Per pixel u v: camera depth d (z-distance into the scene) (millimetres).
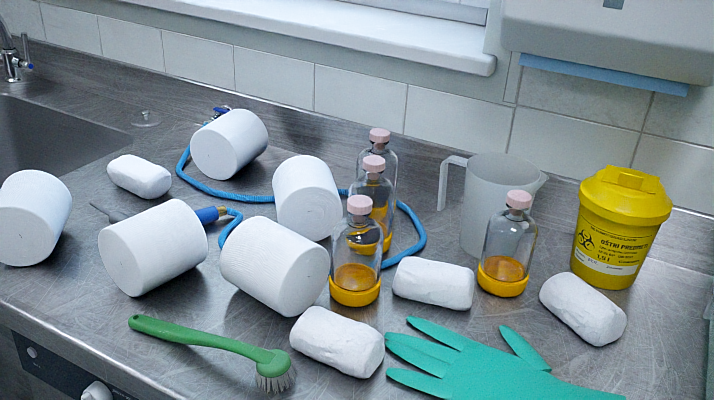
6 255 901
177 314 843
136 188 1085
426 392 736
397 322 851
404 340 808
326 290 905
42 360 914
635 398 753
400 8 1250
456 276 866
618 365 800
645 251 904
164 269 846
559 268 982
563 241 1052
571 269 982
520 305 897
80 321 822
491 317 870
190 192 1134
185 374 750
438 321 858
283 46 1216
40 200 905
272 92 1274
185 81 1364
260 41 1238
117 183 1118
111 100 1502
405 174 1185
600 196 883
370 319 854
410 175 1181
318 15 1194
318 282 857
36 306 843
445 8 1204
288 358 732
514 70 1009
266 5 1245
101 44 1467
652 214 858
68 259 939
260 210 1091
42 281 890
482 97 1060
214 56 1308
